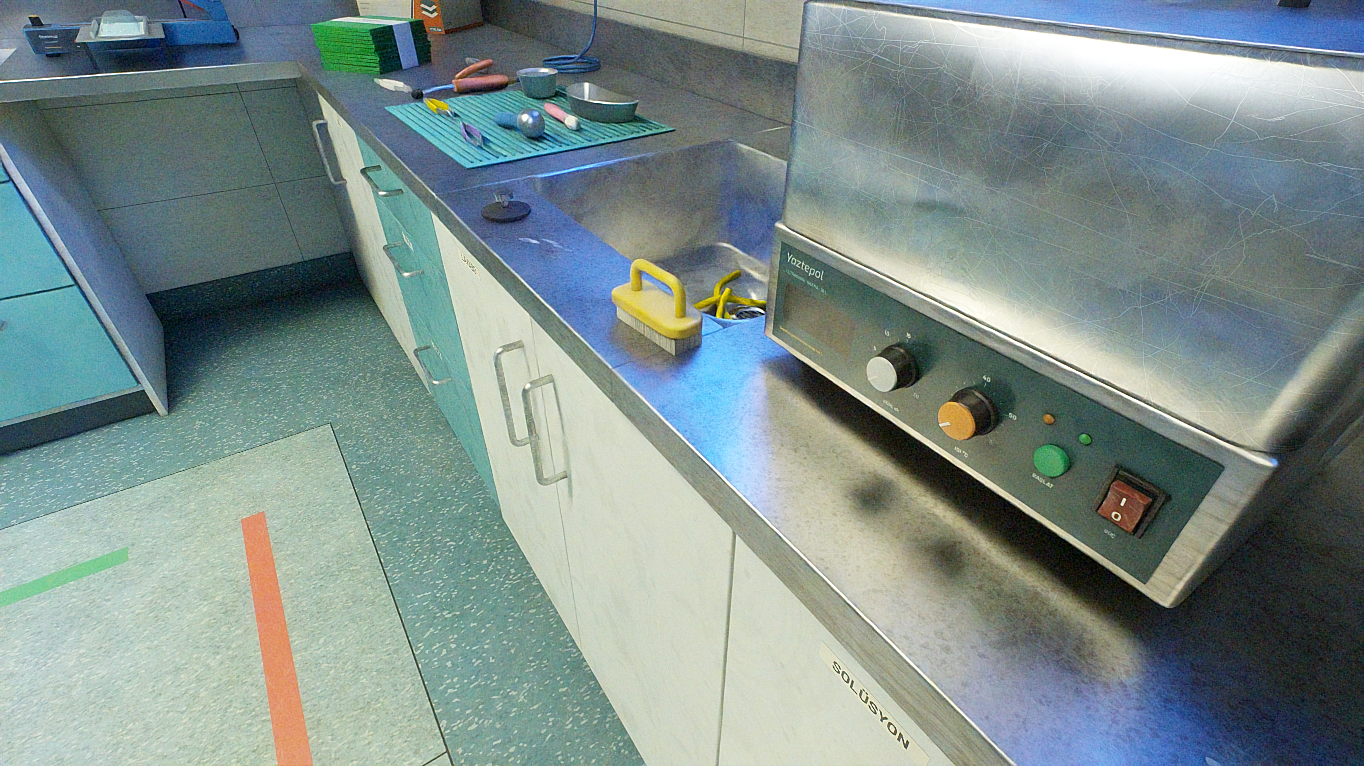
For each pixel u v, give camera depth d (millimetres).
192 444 1820
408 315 1666
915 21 347
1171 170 274
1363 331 247
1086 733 307
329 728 1192
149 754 1160
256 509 1623
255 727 1195
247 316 2390
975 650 340
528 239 765
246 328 2322
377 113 1230
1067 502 364
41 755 1161
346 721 1202
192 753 1160
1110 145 290
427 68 1579
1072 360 336
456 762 1144
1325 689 326
